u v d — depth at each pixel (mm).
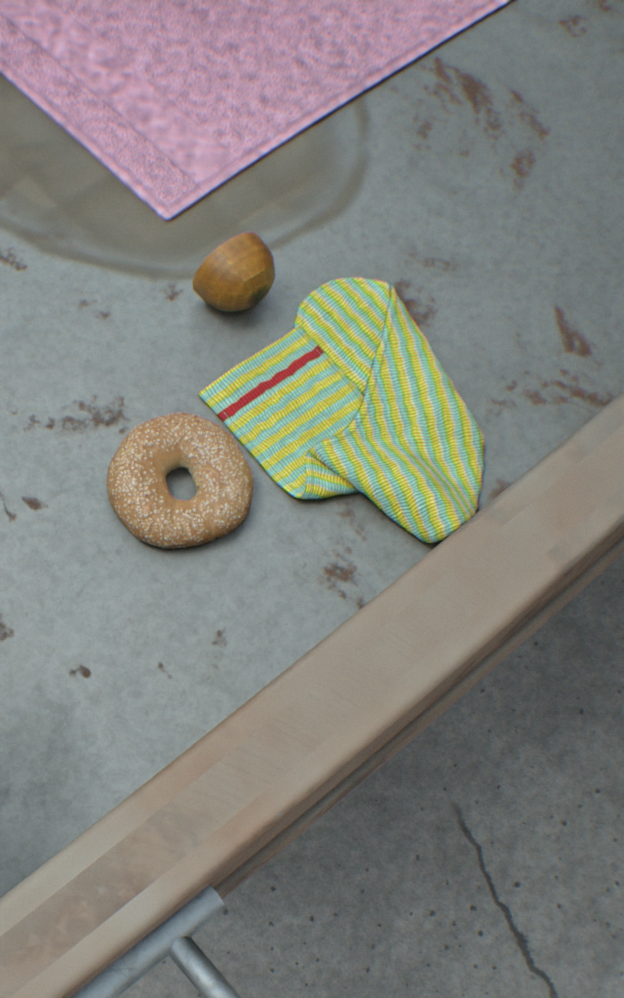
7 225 1002
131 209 1006
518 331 985
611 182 1025
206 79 1037
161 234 1001
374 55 1048
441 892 1441
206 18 1055
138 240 999
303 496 934
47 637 918
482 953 1424
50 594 926
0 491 945
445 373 960
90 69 1038
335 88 1037
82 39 1047
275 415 957
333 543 938
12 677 911
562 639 1516
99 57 1042
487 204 1015
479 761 1479
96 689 909
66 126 1022
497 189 1019
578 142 1035
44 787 892
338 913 1435
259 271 939
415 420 954
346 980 1417
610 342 985
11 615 922
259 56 1044
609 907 1437
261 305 986
